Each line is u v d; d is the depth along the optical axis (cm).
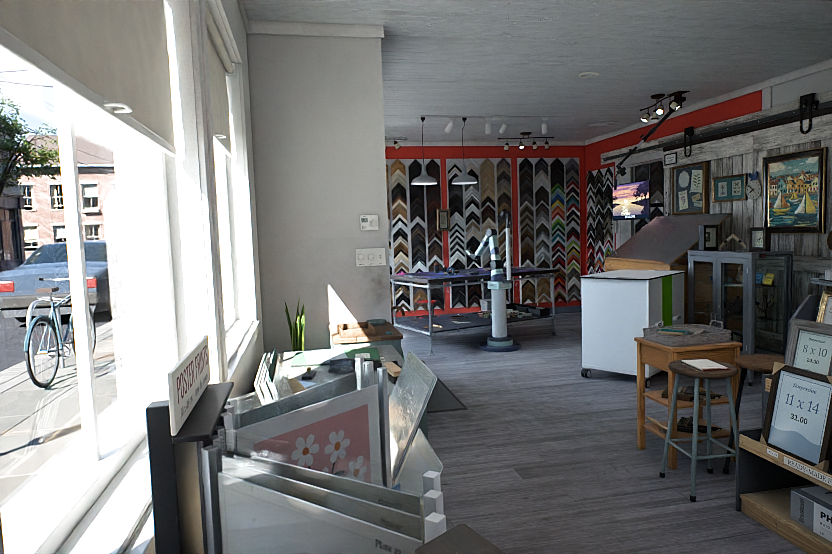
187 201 162.0
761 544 245.1
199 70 160.7
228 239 294.2
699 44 431.4
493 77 505.0
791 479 278.1
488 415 426.7
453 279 644.7
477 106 622.5
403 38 395.1
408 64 456.5
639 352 347.6
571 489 302.4
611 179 824.6
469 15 357.0
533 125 750.8
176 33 158.4
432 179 657.5
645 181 715.2
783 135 524.5
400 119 680.0
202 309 164.9
